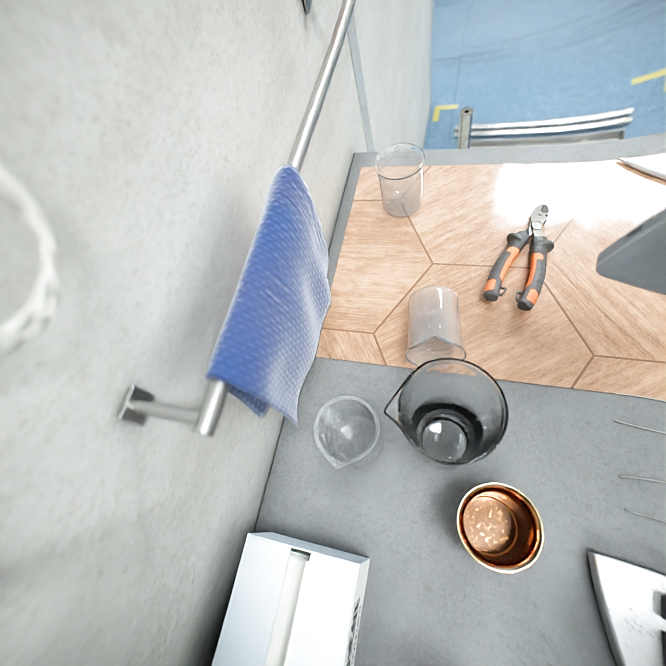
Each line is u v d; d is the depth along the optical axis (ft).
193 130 1.000
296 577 1.321
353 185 2.269
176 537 1.106
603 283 1.685
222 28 1.075
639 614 1.202
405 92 3.933
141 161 0.851
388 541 1.452
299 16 1.511
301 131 1.157
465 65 6.500
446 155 2.208
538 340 1.643
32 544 0.722
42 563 0.746
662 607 1.198
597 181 1.911
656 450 1.392
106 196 0.777
